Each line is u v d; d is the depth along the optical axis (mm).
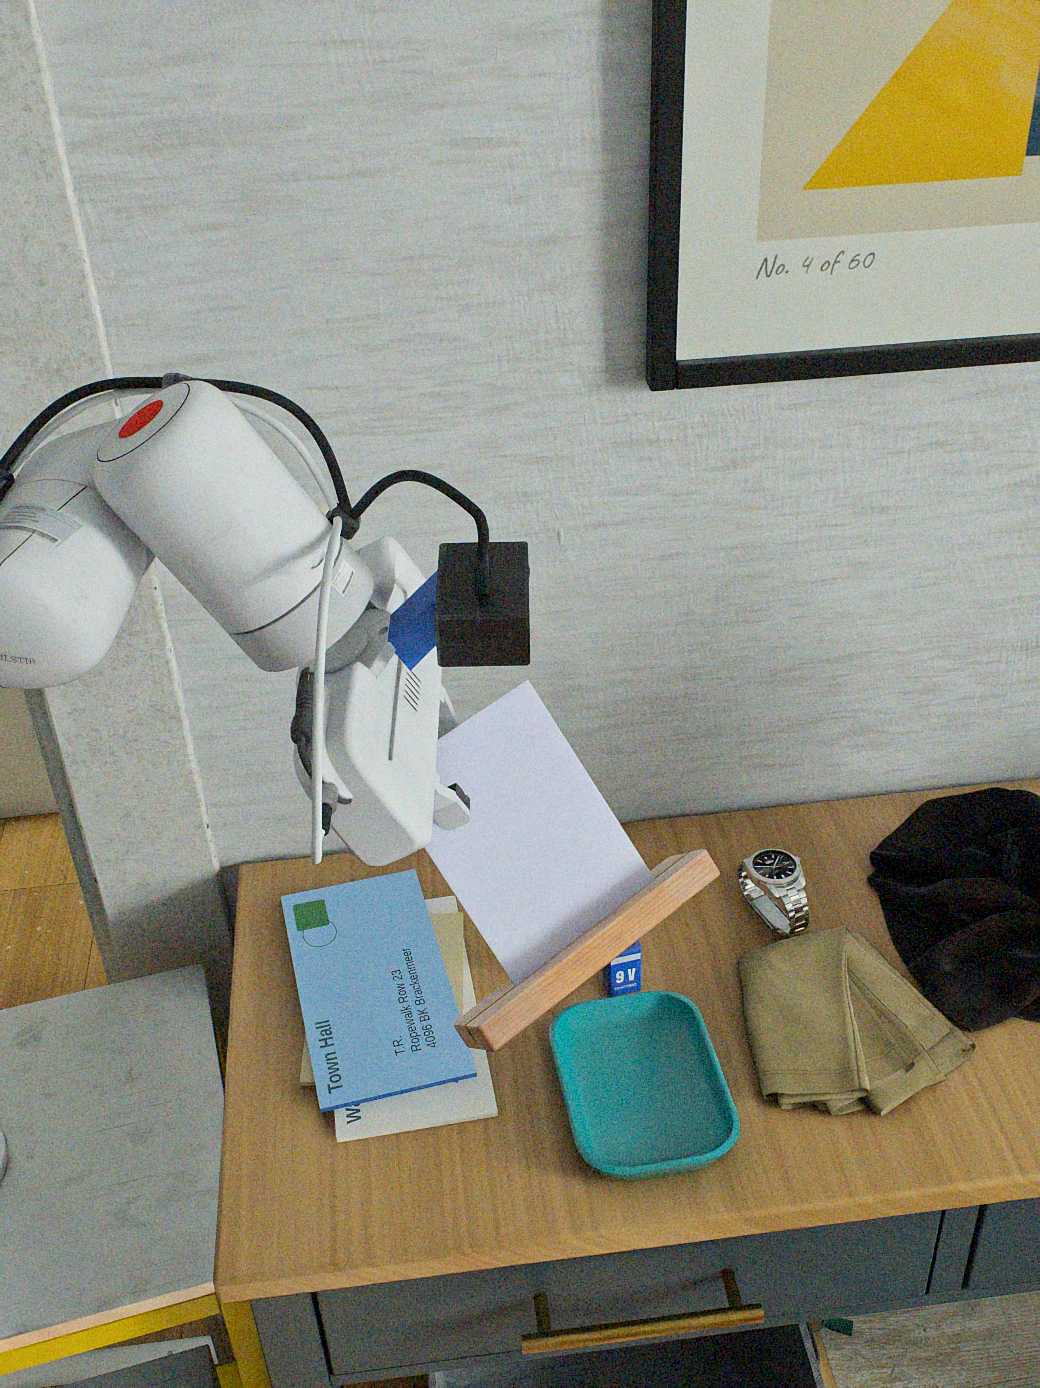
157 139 900
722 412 1050
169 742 1139
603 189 949
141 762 1146
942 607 1171
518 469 1057
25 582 640
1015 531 1138
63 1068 1151
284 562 682
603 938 798
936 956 1070
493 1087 1012
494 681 1160
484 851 805
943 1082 1000
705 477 1079
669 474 1074
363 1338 979
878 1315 1484
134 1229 1028
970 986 1054
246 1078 1028
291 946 1117
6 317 936
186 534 663
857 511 1111
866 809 1241
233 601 688
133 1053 1161
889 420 1070
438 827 798
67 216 905
